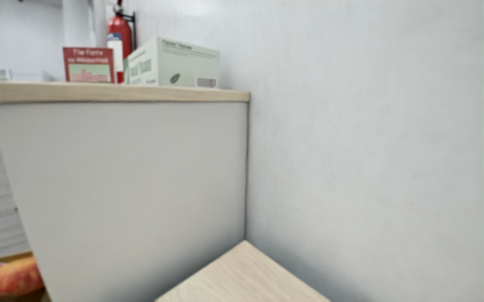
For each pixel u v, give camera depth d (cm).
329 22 20.9
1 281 42.2
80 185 17.3
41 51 346.5
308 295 22.2
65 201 16.6
